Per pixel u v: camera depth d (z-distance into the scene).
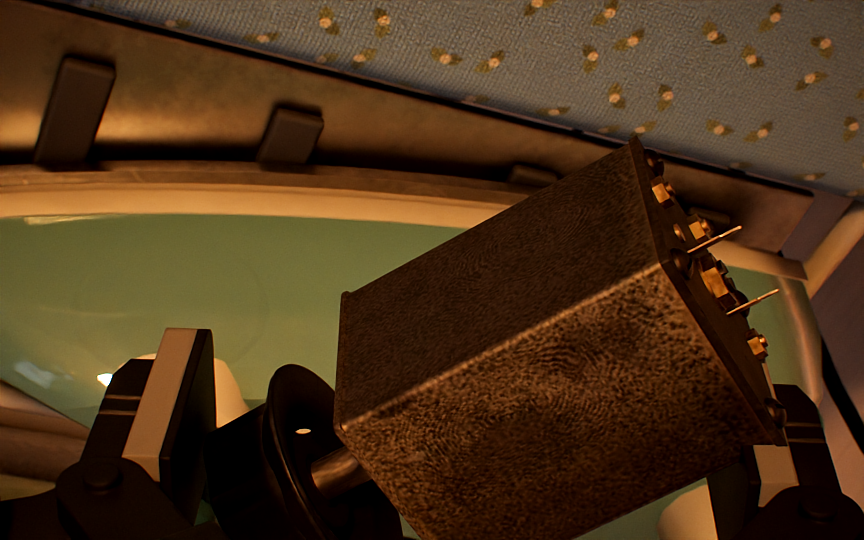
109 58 0.483
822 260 0.576
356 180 0.512
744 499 0.224
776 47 0.499
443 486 0.232
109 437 0.234
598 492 0.233
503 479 0.232
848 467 0.895
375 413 0.226
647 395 0.224
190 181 0.503
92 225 0.485
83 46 0.479
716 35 0.493
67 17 0.472
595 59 0.493
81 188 0.497
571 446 0.229
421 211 0.511
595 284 0.218
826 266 0.577
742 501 0.226
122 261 0.478
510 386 0.223
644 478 0.232
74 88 0.483
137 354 0.466
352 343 0.243
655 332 0.219
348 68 0.487
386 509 0.264
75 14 0.472
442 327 0.232
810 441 0.237
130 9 0.462
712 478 0.253
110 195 0.493
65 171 0.495
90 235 0.483
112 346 0.465
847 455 0.898
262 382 0.470
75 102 0.486
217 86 0.495
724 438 0.228
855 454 0.892
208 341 0.253
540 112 0.507
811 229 0.972
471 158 0.527
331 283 0.485
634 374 0.223
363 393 0.230
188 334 0.251
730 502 0.236
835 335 0.930
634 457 0.230
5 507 0.219
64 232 0.482
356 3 0.468
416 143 0.520
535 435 0.228
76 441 1.200
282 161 0.512
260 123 0.507
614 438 0.228
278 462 0.237
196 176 0.502
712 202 0.554
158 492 0.215
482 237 0.245
